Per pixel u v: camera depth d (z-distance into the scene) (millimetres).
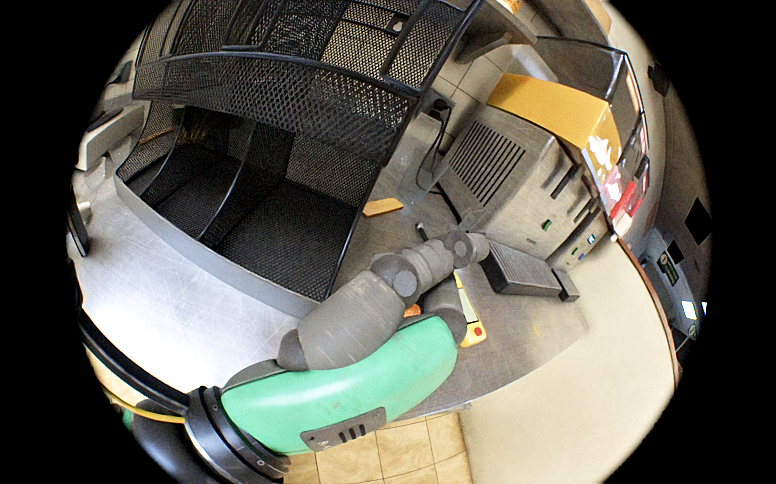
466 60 375
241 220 201
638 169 276
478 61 411
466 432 778
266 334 143
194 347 97
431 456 643
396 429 737
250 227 209
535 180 312
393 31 156
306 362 68
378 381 67
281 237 225
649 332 202
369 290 86
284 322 160
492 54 388
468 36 351
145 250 107
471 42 344
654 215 1467
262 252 196
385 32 158
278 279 185
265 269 185
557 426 379
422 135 583
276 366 66
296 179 319
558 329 358
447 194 527
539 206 361
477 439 690
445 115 505
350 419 60
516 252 437
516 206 353
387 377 69
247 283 144
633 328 284
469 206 439
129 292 71
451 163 534
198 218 174
